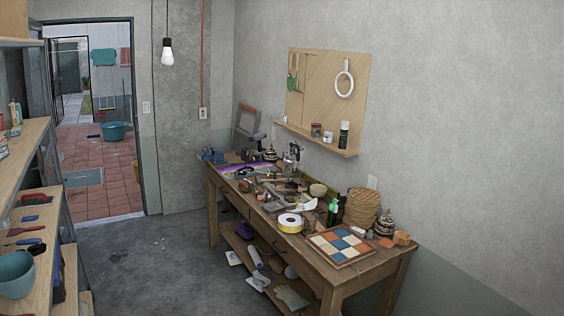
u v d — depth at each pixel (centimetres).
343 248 147.4
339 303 135.6
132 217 325.4
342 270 134.7
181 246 285.9
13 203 147.4
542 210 99.9
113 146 539.9
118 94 696.2
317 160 223.8
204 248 286.1
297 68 218.9
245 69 303.2
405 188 160.0
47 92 155.2
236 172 221.1
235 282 246.4
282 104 253.7
